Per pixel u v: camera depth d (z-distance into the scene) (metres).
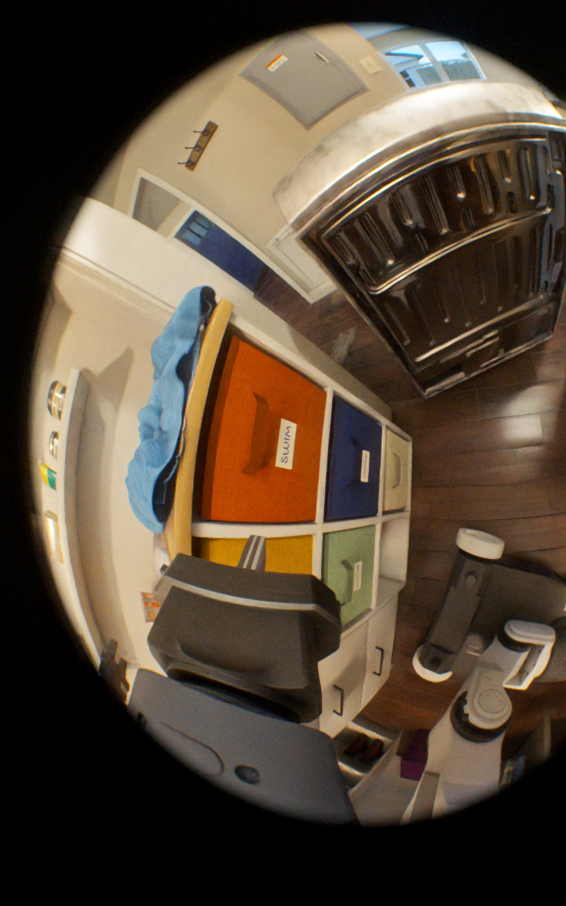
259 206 0.945
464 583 0.569
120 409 0.310
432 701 0.573
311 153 0.221
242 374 0.322
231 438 0.299
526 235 0.317
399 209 0.313
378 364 1.252
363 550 0.607
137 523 0.324
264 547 0.150
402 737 0.524
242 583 0.084
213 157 0.485
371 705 0.716
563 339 0.651
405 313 0.552
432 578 0.812
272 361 0.378
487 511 0.756
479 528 0.758
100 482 0.224
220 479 0.276
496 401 0.828
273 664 0.051
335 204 0.282
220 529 0.259
